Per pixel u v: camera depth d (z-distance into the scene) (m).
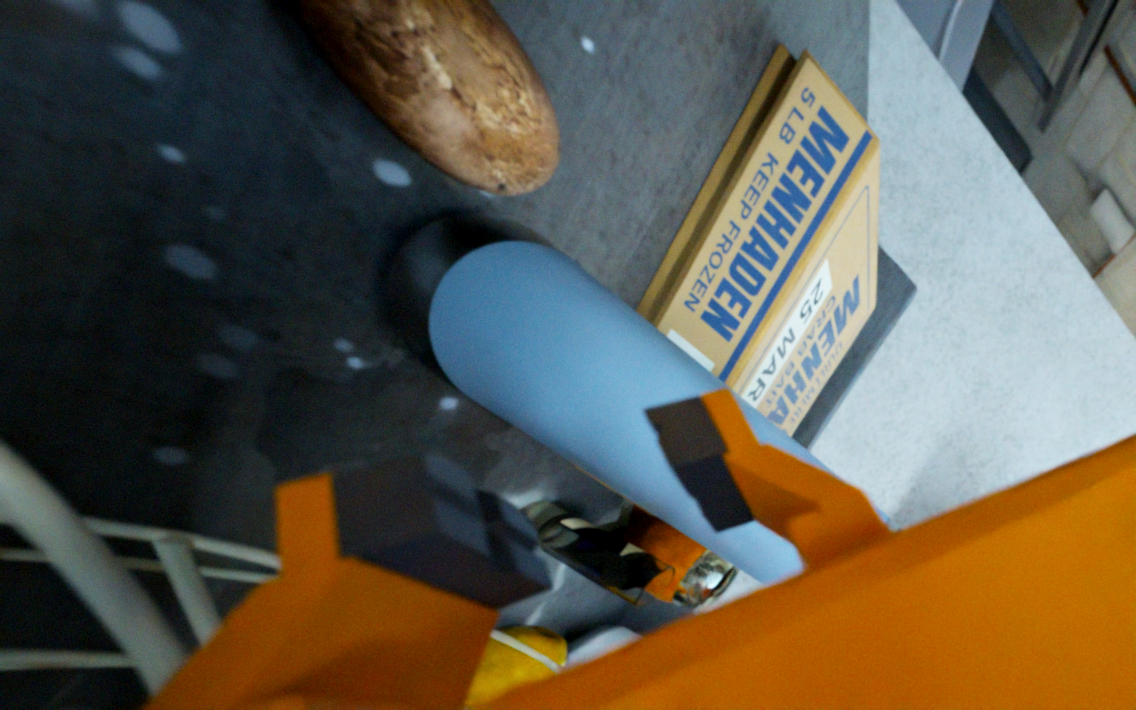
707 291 0.218
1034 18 1.411
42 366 0.089
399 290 0.122
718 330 0.225
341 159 0.106
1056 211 1.958
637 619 0.491
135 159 0.084
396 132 0.097
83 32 0.073
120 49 0.076
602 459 0.152
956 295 0.466
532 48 0.124
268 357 0.116
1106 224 1.759
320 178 0.105
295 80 0.094
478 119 0.100
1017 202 0.450
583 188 0.160
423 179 0.121
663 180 0.187
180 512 0.120
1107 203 1.709
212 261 0.099
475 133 0.101
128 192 0.085
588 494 0.285
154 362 0.101
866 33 0.241
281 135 0.096
